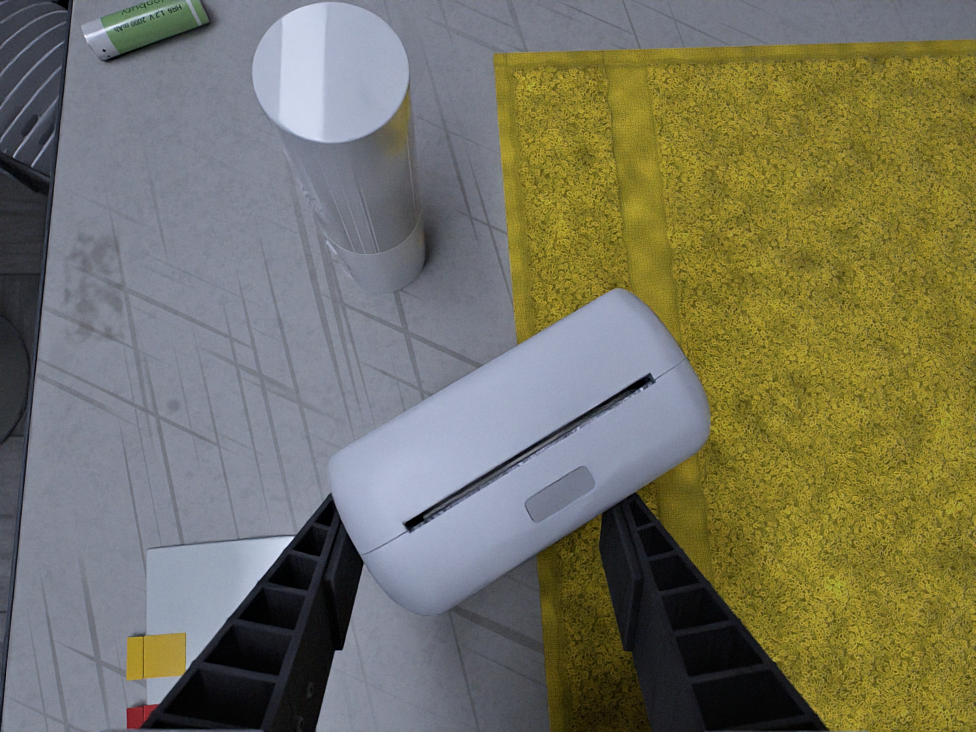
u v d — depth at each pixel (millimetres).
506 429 126
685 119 276
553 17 286
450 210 268
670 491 249
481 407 127
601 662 237
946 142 281
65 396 247
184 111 269
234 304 257
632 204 268
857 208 273
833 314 265
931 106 284
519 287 260
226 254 260
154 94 270
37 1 1029
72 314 253
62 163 263
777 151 276
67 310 253
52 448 244
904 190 276
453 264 264
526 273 261
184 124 268
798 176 275
